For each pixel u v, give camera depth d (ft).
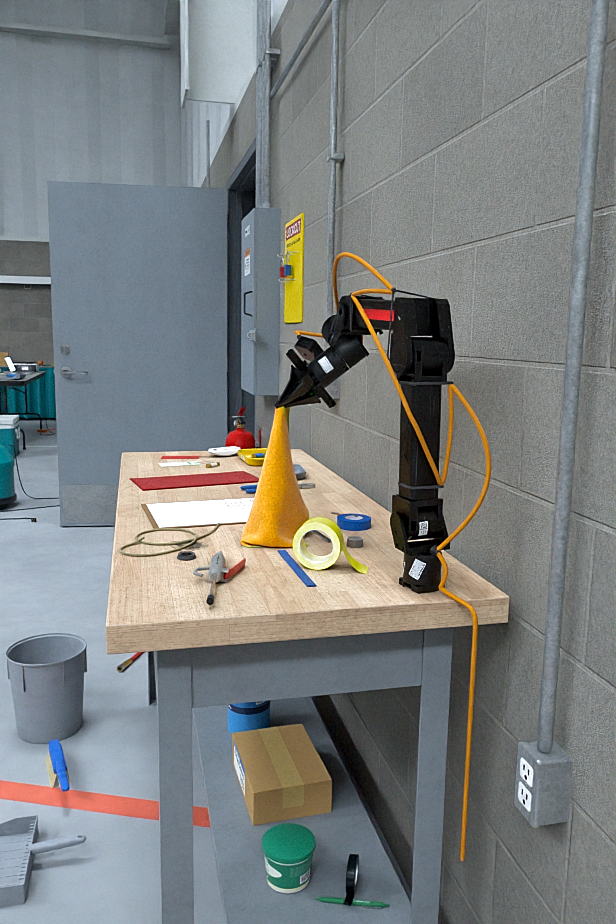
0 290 34.537
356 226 6.546
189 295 15.120
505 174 3.930
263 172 10.120
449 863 4.841
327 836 5.165
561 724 3.516
